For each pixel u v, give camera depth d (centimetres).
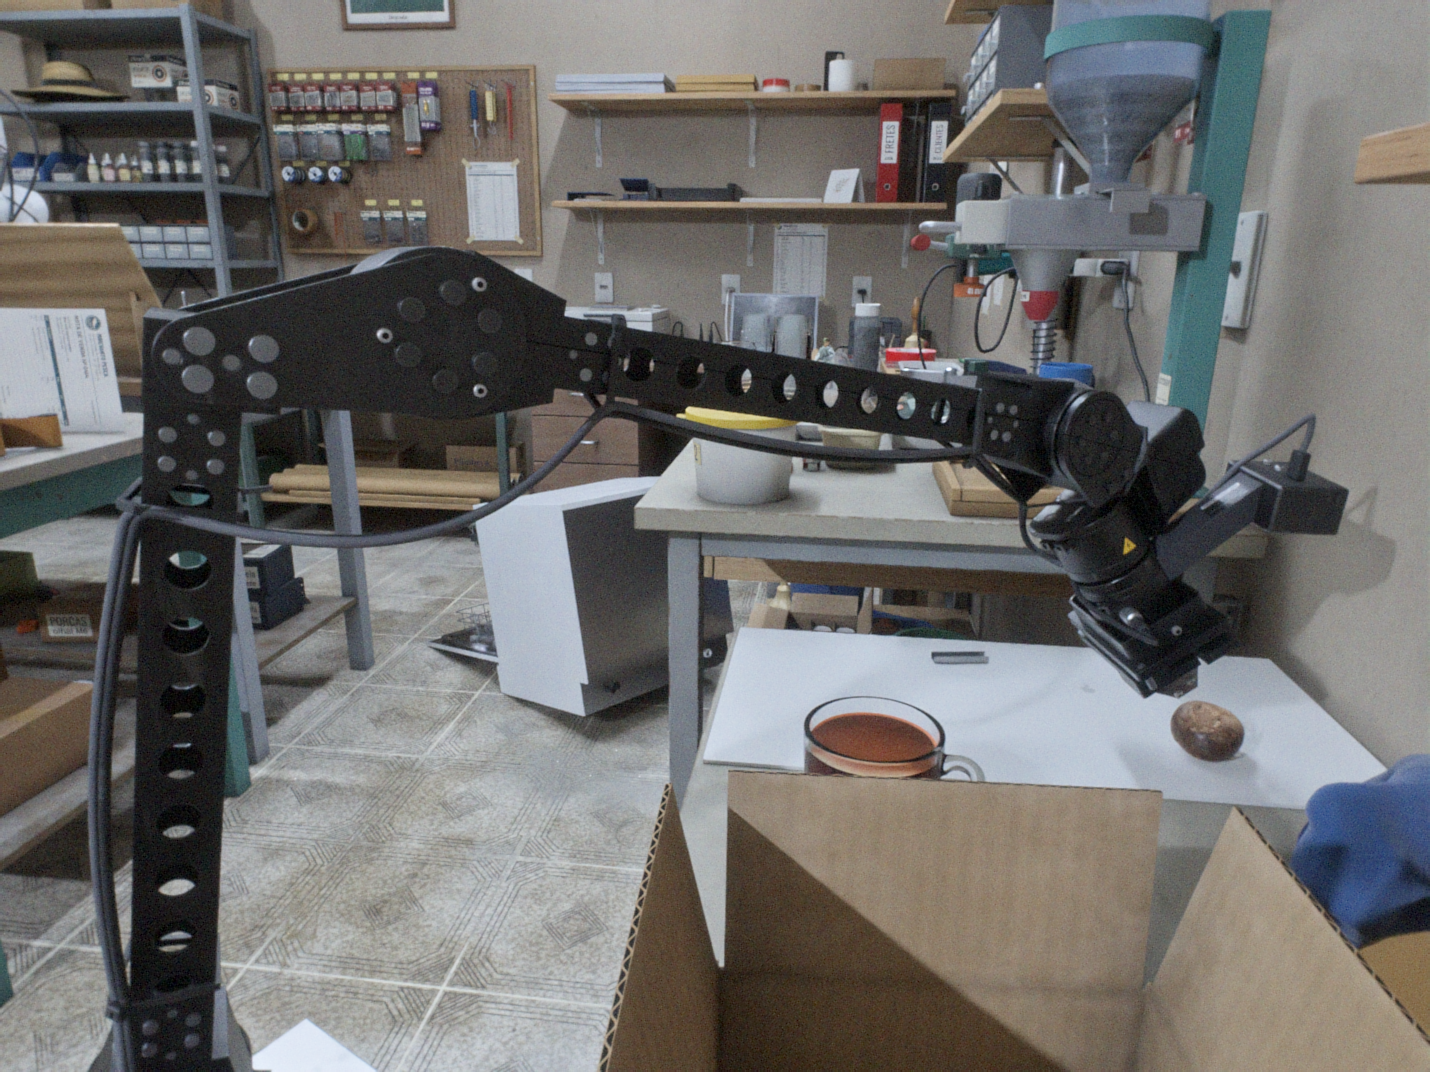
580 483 341.9
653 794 198.4
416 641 275.6
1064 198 95.4
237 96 369.2
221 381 32.6
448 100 365.3
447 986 145.5
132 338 191.5
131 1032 37.8
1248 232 96.4
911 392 50.8
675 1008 26.1
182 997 39.5
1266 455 92.1
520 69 358.3
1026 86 163.8
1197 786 64.8
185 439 34.6
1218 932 29.1
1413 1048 21.1
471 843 181.0
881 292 366.8
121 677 249.9
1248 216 96.5
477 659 263.8
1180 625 61.5
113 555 34.0
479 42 359.9
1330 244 81.9
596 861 176.1
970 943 32.4
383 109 363.6
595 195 361.8
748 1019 33.7
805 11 342.5
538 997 143.7
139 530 33.9
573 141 365.7
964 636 224.2
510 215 374.5
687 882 30.4
